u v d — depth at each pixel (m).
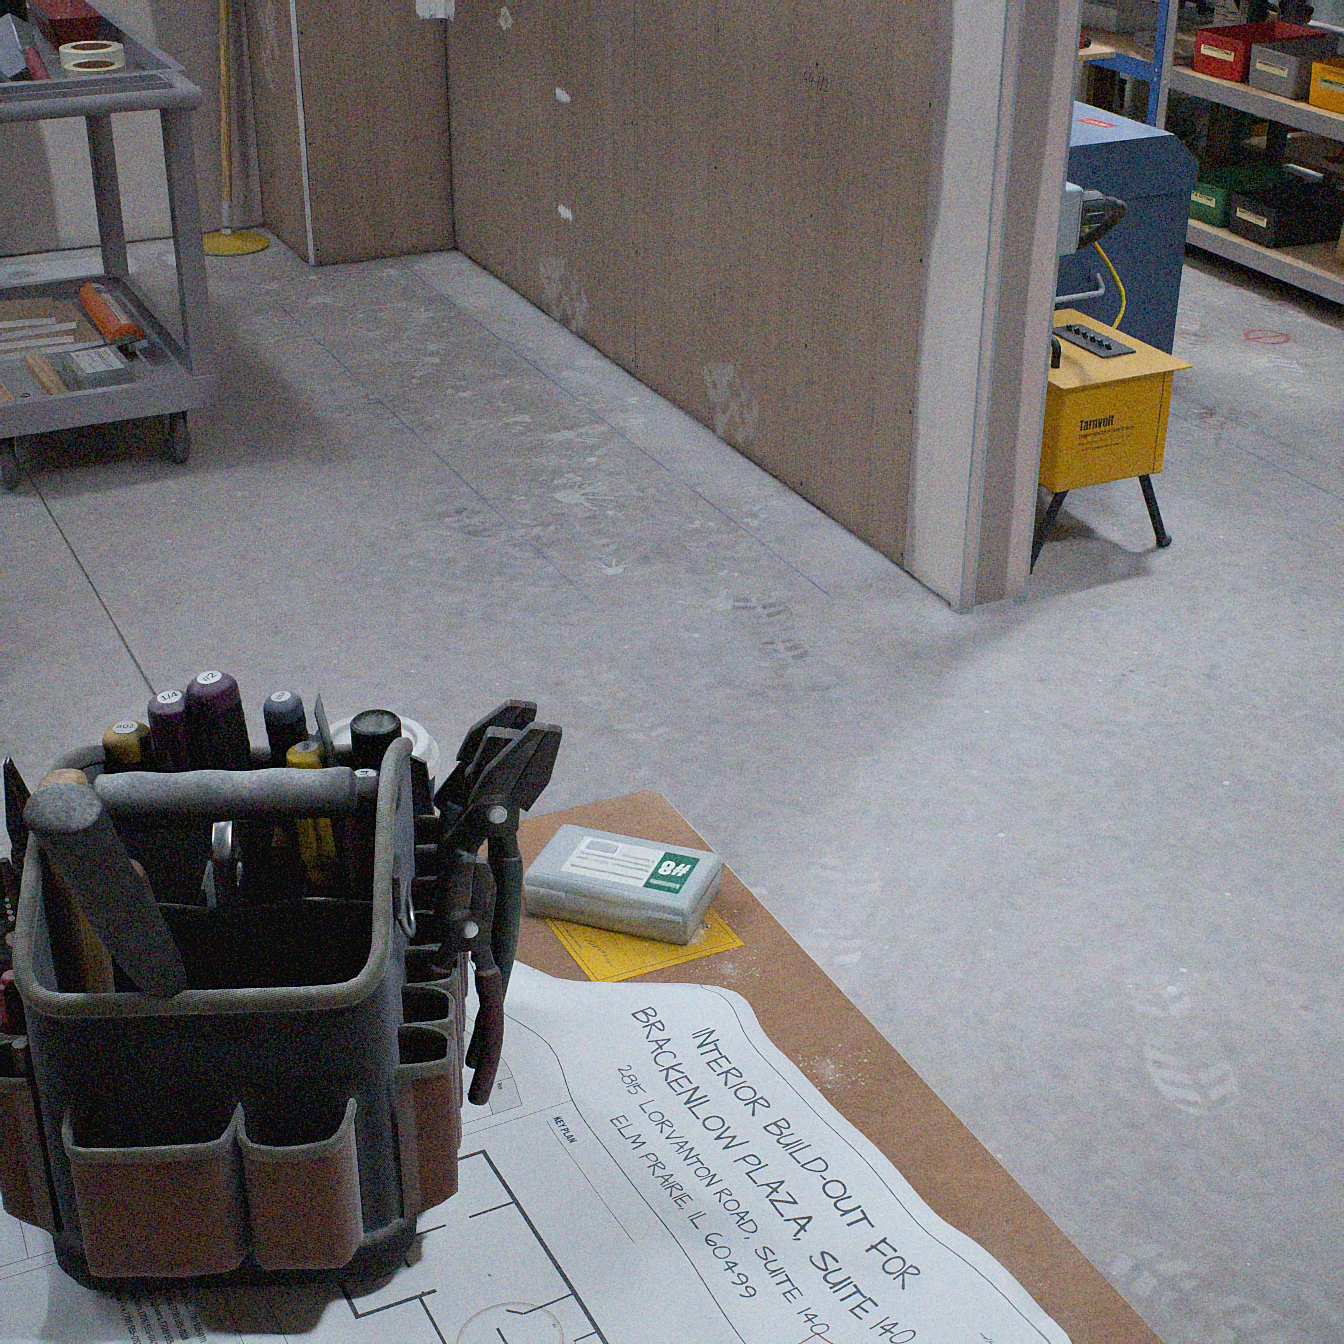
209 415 4.798
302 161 5.681
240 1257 1.183
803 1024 1.481
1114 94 7.122
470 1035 1.460
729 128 4.344
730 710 3.571
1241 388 5.033
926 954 2.942
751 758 3.426
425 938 1.321
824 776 3.377
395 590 3.980
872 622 3.879
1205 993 2.867
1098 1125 2.619
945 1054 2.742
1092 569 4.098
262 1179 1.146
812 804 3.299
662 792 3.327
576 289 5.245
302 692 3.612
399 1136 1.202
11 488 4.369
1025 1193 1.328
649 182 4.741
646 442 4.676
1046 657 3.760
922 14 3.625
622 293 4.997
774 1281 1.242
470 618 3.876
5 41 4.213
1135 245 4.398
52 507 4.316
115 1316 1.221
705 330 4.635
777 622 3.875
